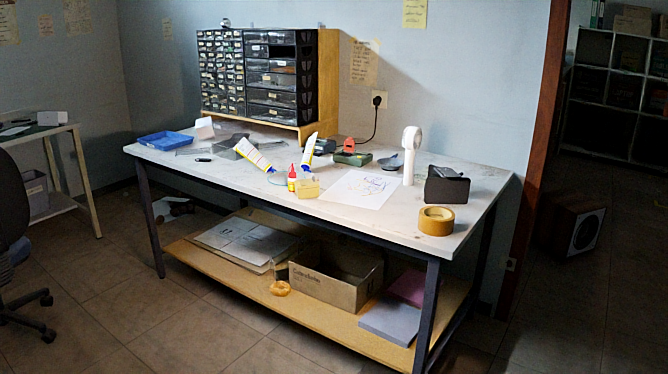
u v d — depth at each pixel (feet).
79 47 8.953
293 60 5.619
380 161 5.336
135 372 5.099
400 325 5.101
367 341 4.976
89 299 6.459
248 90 6.365
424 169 5.152
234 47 6.220
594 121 13.287
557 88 4.662
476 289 5.954
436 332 5.106
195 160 5.490
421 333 4.039
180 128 9.355
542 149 5.004
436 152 5.934
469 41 5.129
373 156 5.729
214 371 5.223
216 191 9.310
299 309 5.535
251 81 6.370
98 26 9.201
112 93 10.008
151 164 6.018
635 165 12.629
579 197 7.741
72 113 9.241
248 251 6.729
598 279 7.045
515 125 5.148
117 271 7.262
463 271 6.307
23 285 6.654
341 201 4.341
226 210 9.256
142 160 6.145
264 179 4.914
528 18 4.609
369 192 4.568
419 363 4.188
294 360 5.460
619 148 13.738
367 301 5.666
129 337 5.712
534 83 4.834
